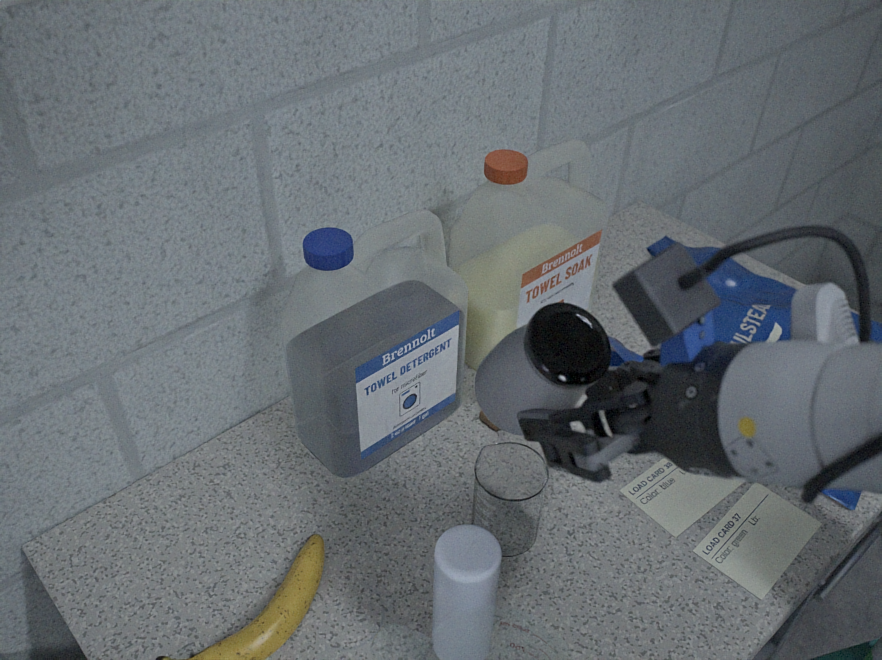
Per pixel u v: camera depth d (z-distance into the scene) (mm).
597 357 526
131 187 687
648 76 1140
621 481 875
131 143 666
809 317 435
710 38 1200
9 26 560
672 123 1255
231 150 735
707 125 1337
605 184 1214
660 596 773
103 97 630
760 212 1702
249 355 889
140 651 722
